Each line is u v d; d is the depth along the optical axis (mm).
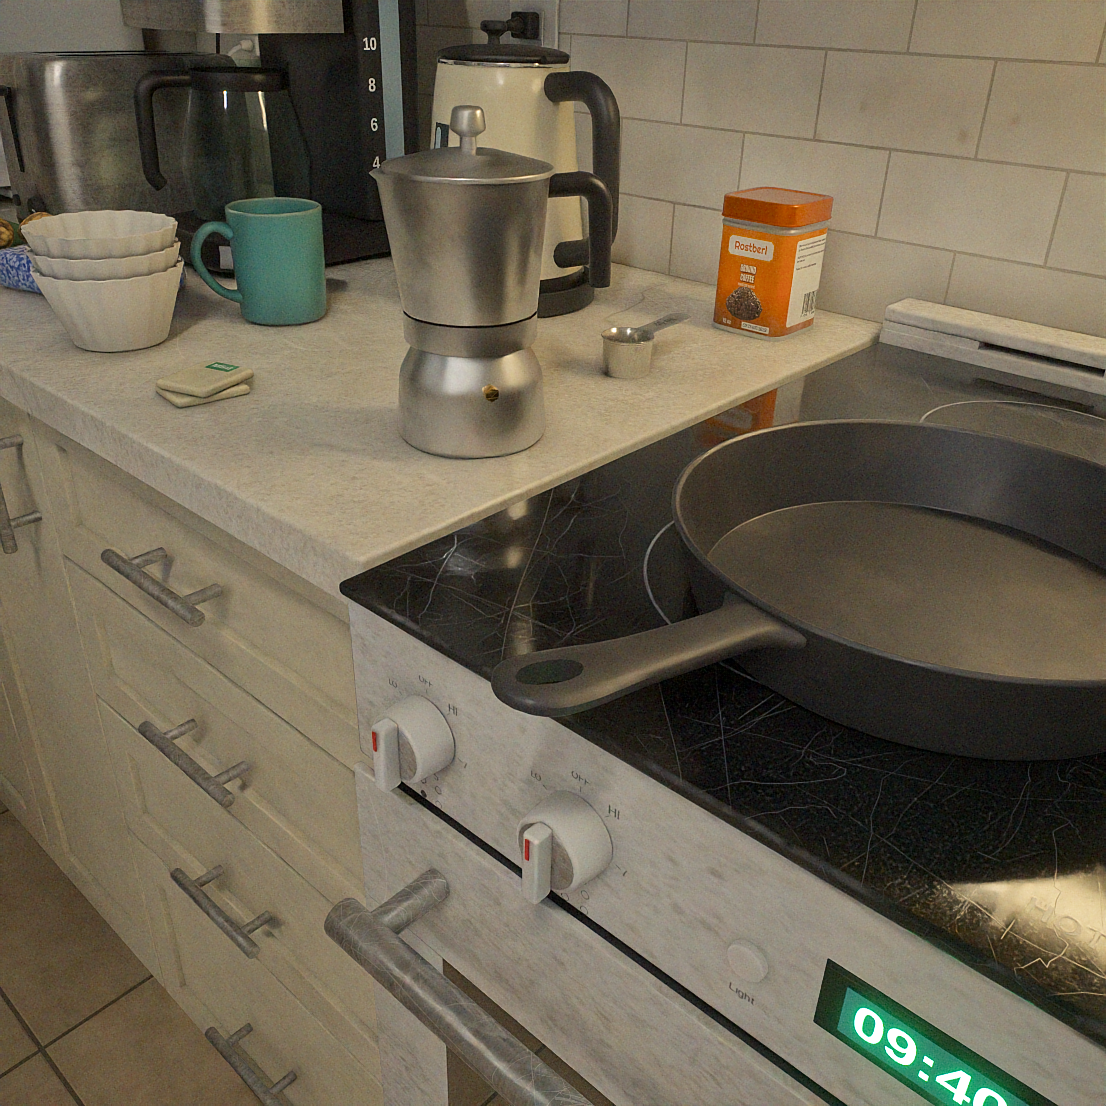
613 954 455
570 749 432
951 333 858
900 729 400
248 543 604
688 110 1008
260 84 992
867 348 882
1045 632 474
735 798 378
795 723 419
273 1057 1047
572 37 1071
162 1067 1245
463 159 577
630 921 445
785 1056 405
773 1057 419
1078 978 312
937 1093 353
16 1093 1211
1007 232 846
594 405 737
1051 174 809
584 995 480
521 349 631
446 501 591
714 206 1025
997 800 381
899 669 376
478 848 509
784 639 395
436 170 566
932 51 837
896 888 342
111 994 1333
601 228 640
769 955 390
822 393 776
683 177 1038
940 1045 346
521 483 615
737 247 877
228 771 792
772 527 562
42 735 1235
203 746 876
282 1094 1067
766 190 900
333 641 653
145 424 681
